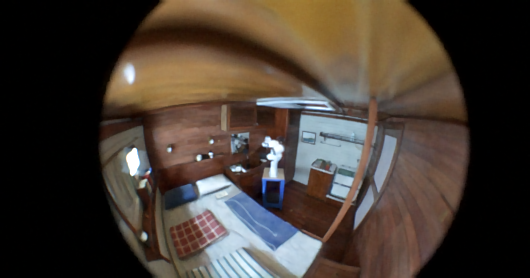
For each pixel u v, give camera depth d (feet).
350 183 5.999
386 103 1.328
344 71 0.778
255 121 6.558
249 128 6.358
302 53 0.595
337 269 1.300
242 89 1.922
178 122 3.392
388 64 0.363
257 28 0.320
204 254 1.367
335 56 0.554
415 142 1.314
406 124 1.851
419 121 1.131
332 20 0.223
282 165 8.360
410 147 1.548
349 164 7.141
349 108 4.327
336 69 0.780
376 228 1.890
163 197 2.515
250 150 7.817
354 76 0.824
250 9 0.180
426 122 0.837
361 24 0.177
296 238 2.734
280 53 0.614
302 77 0.985
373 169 4.816
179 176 3.622
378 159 4.425
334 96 2.259
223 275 0.844
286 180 9.203
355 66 0.611
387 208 1.886
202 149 4.777
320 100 3.458
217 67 0.721
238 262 1.374
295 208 6.764
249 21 0.257
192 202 3.227
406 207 1.012
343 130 7.118
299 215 6.119
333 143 7.727
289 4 0.168
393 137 2.926
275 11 0.210
